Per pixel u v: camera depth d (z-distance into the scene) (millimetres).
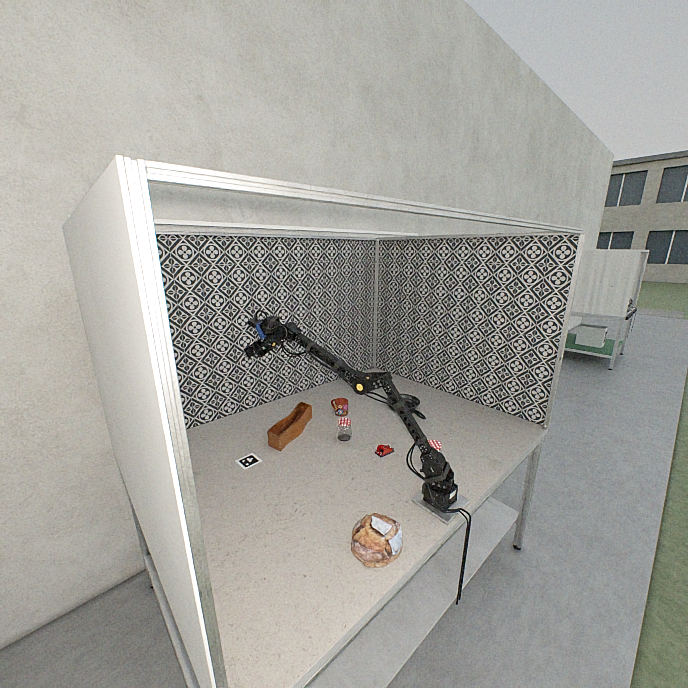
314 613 859
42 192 1271
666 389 4288
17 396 1343
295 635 809
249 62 1686
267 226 1434
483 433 1713
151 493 668
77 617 1611
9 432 1349
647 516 2229
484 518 1929
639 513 2255
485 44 3048
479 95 3150
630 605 1664
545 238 1609
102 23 1284
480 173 3454
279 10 1732
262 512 1195
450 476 1221
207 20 1522
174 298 1576
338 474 1400
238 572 970
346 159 2235
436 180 2963
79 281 1075
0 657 1442
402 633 1345
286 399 2108
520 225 998
